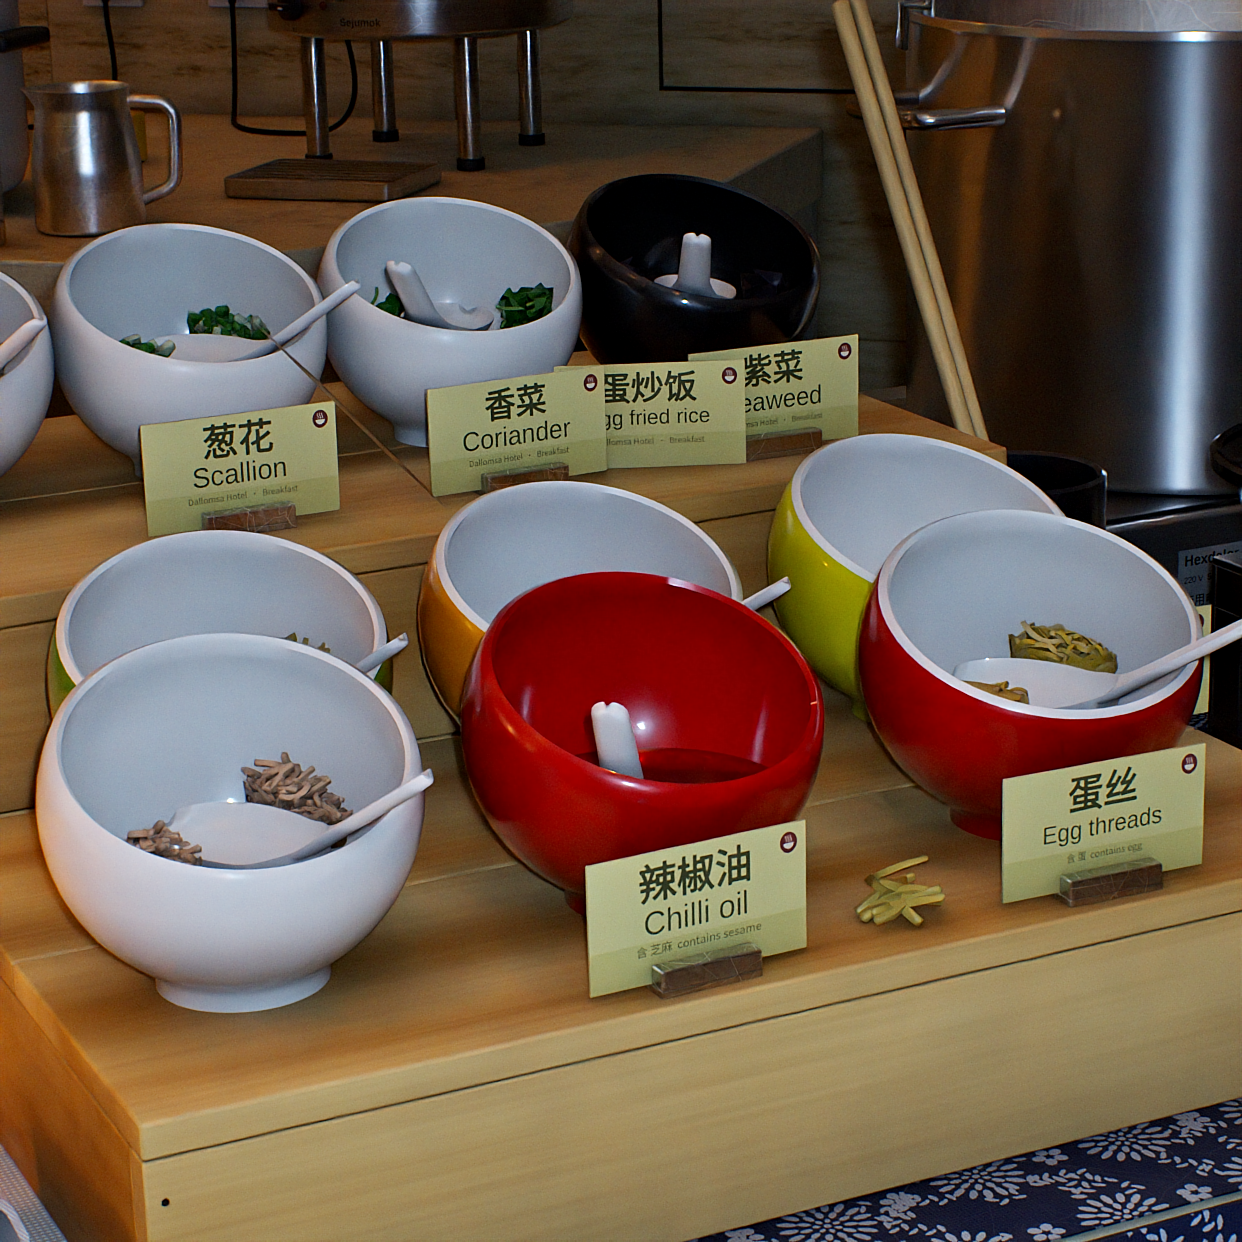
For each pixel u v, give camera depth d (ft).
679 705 4.161
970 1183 3.912
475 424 4.711
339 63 13.061
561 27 12.698
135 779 3.892
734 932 3.760
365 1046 3.594
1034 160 5.742
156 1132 3.424
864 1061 3.825
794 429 4.950
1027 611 4.396
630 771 3.761
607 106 12.729
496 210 5.180
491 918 3.954
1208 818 4.229
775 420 4.942
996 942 3.868
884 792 4.358
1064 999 3.938
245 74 13.215
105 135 10.349
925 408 6.148
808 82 12.426
